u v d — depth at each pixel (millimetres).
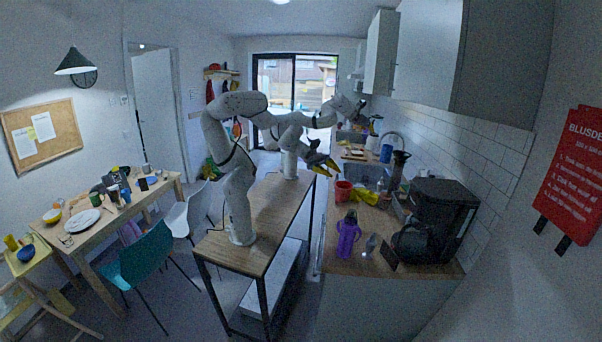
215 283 1544
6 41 492
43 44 762
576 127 255
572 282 239
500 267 492
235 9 2099
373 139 2033
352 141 2385
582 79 237
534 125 412
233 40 3644
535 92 376
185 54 2440
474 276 608
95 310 1060
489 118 441
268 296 1242
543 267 334
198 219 1457
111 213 1109
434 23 496
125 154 1796
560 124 321
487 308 496
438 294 722
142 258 923
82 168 1317
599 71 187
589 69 212
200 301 1368
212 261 763
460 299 652
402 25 794
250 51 3706
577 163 256
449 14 406
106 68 1378
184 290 1433
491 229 564
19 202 777
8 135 661
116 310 1028
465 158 769
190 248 1872
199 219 1474
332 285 770
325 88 6988
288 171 1437
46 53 809
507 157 521
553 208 315
